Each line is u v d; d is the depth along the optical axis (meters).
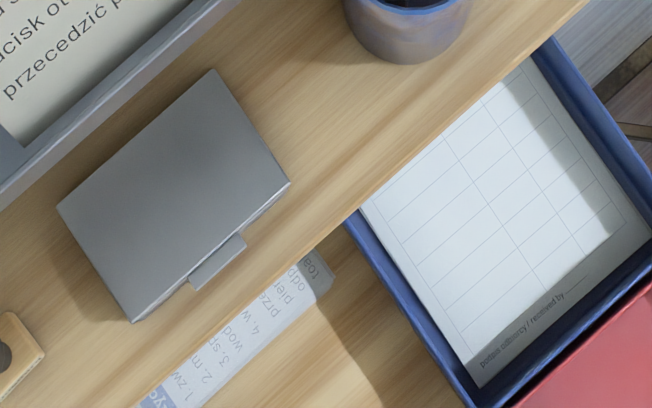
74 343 0.611
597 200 0.823
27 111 0.451
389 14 0.532
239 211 0.599
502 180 0.827
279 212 0.615
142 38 0.464
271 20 0.626
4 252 0.618
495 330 0.816
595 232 0.821
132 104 0.624
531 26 0.621
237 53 0.625
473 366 0.814
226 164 0.602
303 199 0.615
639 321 0.818
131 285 0.597
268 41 0.625
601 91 1.172
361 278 0.830
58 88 0.453
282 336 0.828
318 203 0.615
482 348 0.815
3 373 0.594
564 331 0.818
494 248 0.822
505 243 0.822
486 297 0.819
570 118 0.830
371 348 0.825
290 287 0.828
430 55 0.609
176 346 0.610
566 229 0.822
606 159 0.830
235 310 0.611
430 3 0.620
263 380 0.825
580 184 0.825
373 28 0.569
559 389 0.814
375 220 0.827
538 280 0.819
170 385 0.824
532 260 0.820
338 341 0.826
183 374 0.824
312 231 0.613
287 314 0.826
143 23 0.459
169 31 0.467
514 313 0.817
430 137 0.617
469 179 0.828
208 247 0.598
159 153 0.604
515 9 0.622
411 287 0.822
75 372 0.610
